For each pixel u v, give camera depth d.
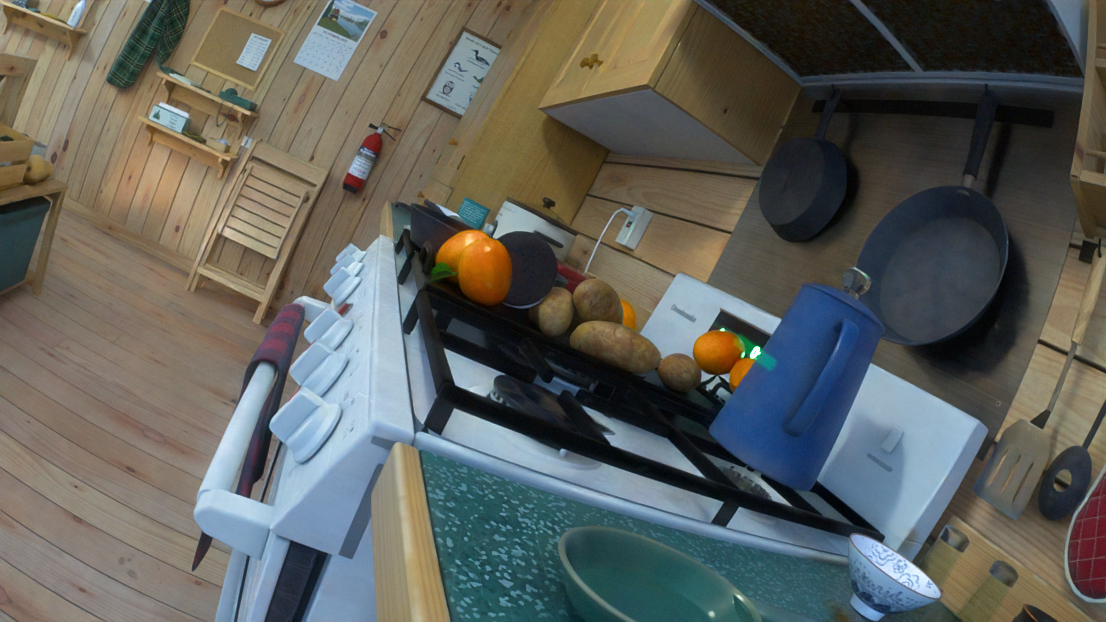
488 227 1.745
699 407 0.721
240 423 0.493
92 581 0.833
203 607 1.006
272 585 0.333
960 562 0.484
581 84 1.512
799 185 0.967
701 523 0.417
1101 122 0.417
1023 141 0.590
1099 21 0.384
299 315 0.834
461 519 0.274
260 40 2.553
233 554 0.910
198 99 2.534
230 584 0.834
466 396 0.350
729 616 0.267
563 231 1.670
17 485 0.866
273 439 1.867
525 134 1.966
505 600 0.225
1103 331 0.419
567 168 2.039
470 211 1.833
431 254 0.641
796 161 0.989
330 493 0.325
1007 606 0.399
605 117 1.533
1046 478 0.411
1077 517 0.359
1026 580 0.393
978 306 0.592
